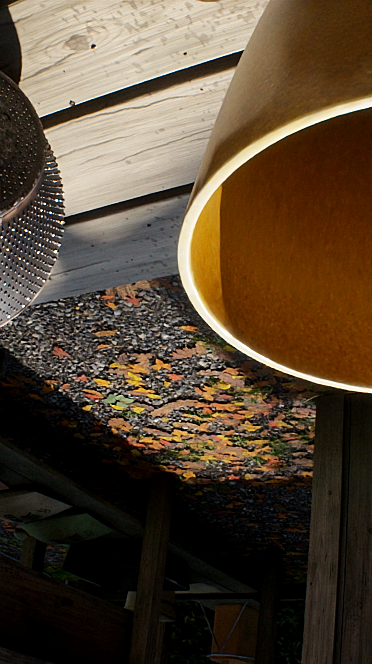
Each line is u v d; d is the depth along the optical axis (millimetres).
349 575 2138
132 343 2305
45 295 569
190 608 4868
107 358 2404
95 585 5146
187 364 2384
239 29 353
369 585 2097
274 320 288
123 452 3039
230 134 207
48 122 423
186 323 2176
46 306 2178
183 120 408
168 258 515
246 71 225
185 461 3030
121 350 2354
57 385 2602
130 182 455
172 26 355
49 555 4611
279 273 296
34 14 355
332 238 312
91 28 360
